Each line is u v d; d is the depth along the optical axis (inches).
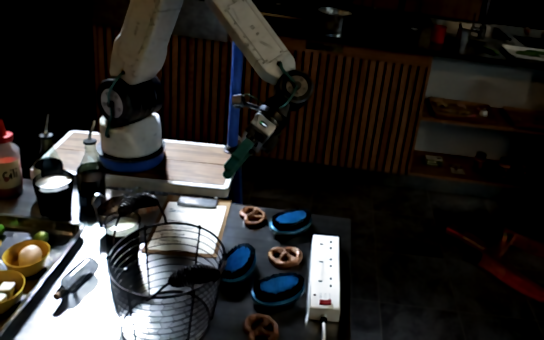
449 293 90.93
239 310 40.51
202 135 116.96
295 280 42.40
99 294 40.22
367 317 83.26
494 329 84.33
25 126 127.38
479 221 113.57
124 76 51.83
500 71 122.47
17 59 168.03
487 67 122.20
